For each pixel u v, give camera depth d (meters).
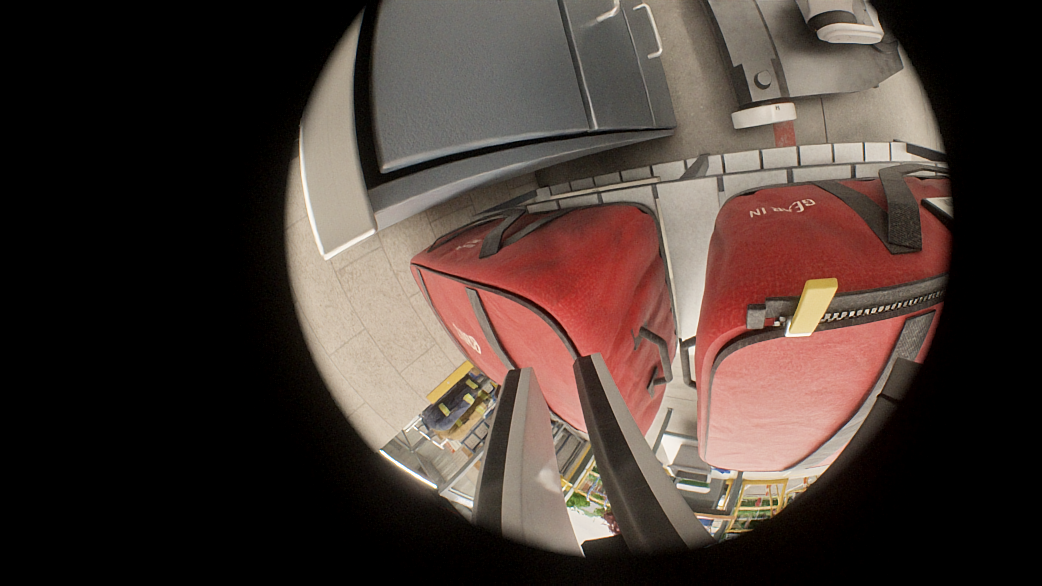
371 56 0.058
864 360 0.084
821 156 0.532
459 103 0.116
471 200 0.843
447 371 0.640
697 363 0.165
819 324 0.100
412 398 0.475
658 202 0.795
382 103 0.072
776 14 0.371
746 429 0.160
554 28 0.194
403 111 0.084
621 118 0.322
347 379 0.273
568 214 0.446
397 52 0.071
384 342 0.456
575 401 0.288
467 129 0.123
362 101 0.307
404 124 0.086
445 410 1.501
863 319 0.083
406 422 0.406
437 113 0.104
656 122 0.474
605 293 0.264
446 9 0.090
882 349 0.075
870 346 0.081
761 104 0.533
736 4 0.395
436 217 0.705
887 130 0.413
